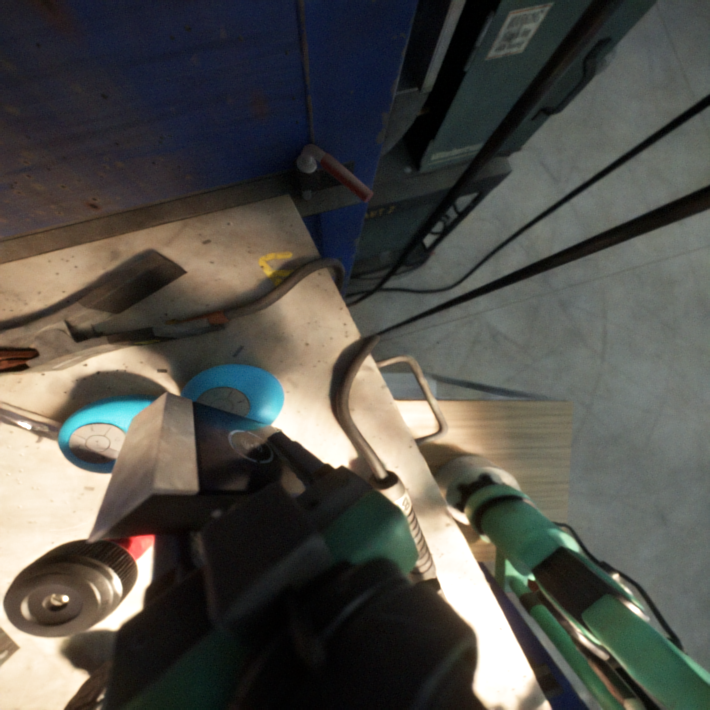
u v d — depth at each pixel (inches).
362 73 6.22
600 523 49.81
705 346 50.64
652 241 49.28
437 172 20.72
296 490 4.72
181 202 8.49
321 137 7.71
